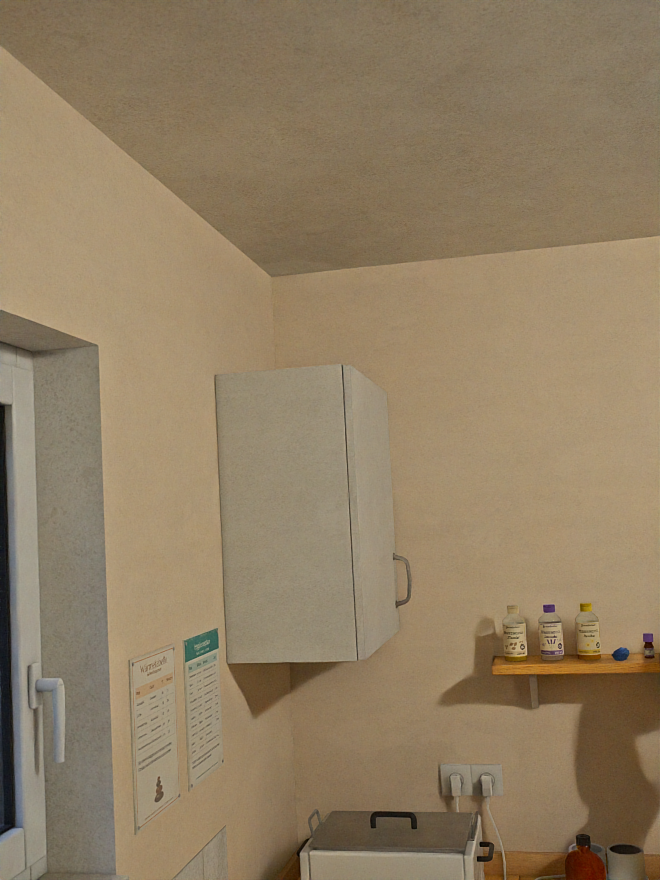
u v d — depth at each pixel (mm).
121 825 1612
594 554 2557
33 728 1547
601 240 2586
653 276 2568
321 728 2684
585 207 2292
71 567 1631
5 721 1516
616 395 2569
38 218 1470
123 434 1722
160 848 1762
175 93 1577
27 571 1560
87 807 1599
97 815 1594
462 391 2657
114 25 1354
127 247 1793
